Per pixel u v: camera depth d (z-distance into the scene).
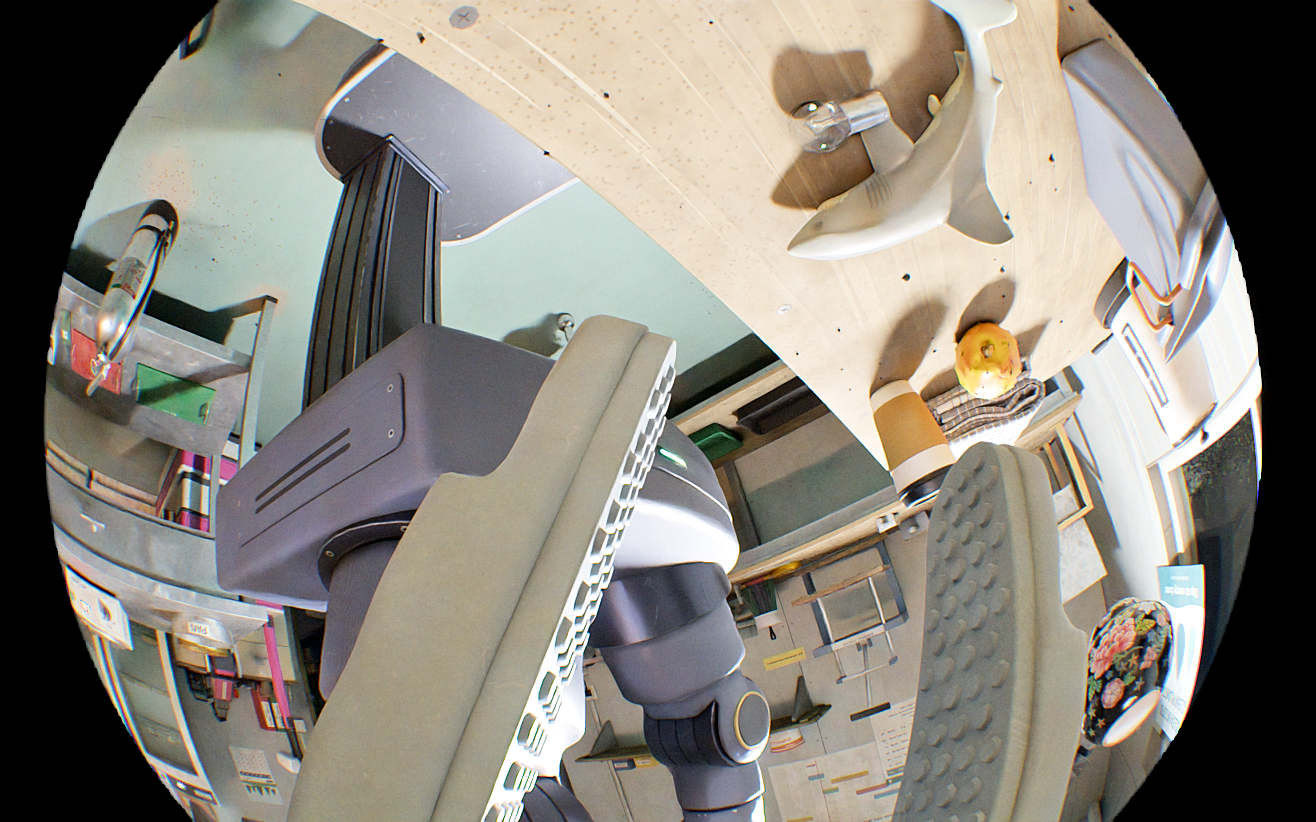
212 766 1.311
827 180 0.216
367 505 0.200
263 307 1.104
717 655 0.467
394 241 0.631
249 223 0.887
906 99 0.173
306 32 0.532
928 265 0.296
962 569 0.053
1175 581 0.602
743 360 2.195
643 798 2.292
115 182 0.380
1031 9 0.100
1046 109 0.169
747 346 2.105
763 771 2.026
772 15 0.132
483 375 0.233
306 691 2.442
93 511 0.409
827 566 2.170
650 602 0.450
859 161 0.207
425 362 0.213
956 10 0.108
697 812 0.439
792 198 0.224
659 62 0.147
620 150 0.180
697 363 2.122
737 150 0.192
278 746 1.965
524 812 0.163
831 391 0.429
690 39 0.139
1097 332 0.518
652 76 0.152
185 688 1.530
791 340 0.339
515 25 0.119
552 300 1.567
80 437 0.923
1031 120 0.180
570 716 0.217
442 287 1.372
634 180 0.195
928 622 0.056
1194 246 0.084
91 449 1.047
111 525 0.464
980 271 0.315
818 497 2.273
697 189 0.208
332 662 0.175
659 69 0.150
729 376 2.286
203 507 1.257
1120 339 0.402
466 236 0.951
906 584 1.954
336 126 0.612
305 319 1.261
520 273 1.425
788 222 0.238
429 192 0.771
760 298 0.290
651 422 0.056
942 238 0.272
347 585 0.199
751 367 2.266
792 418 2.099
